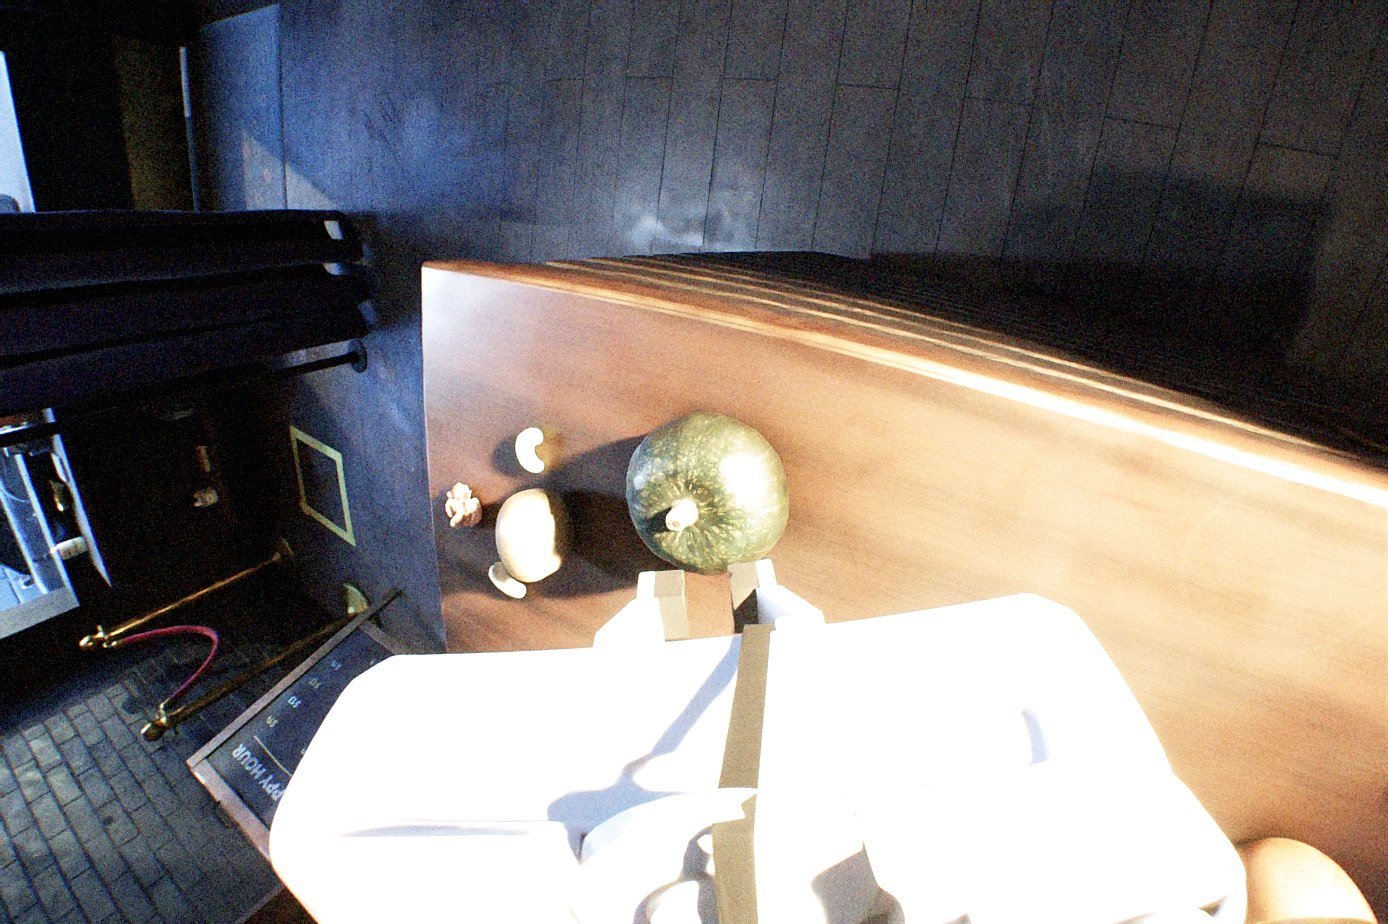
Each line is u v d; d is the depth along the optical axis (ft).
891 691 0.419
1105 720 0.357
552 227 4.561
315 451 7.478
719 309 0.897
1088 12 2.548
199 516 8.343
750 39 3.416
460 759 0.400
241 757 5.298
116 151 6.343
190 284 4.783
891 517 0.833
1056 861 0.288
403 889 0.286
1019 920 0.291
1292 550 0.585
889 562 0.854
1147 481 0.651
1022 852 0.292
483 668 0.488
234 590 8.981
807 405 0.844
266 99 5.914
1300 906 0.561
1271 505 0.586
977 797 0.327
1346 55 2.085
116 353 3.948
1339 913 0.538
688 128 3.802
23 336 3.237
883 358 0.776
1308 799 0.640
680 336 0.906
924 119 3.120
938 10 2.882
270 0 5.435
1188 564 0.650
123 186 6.545
